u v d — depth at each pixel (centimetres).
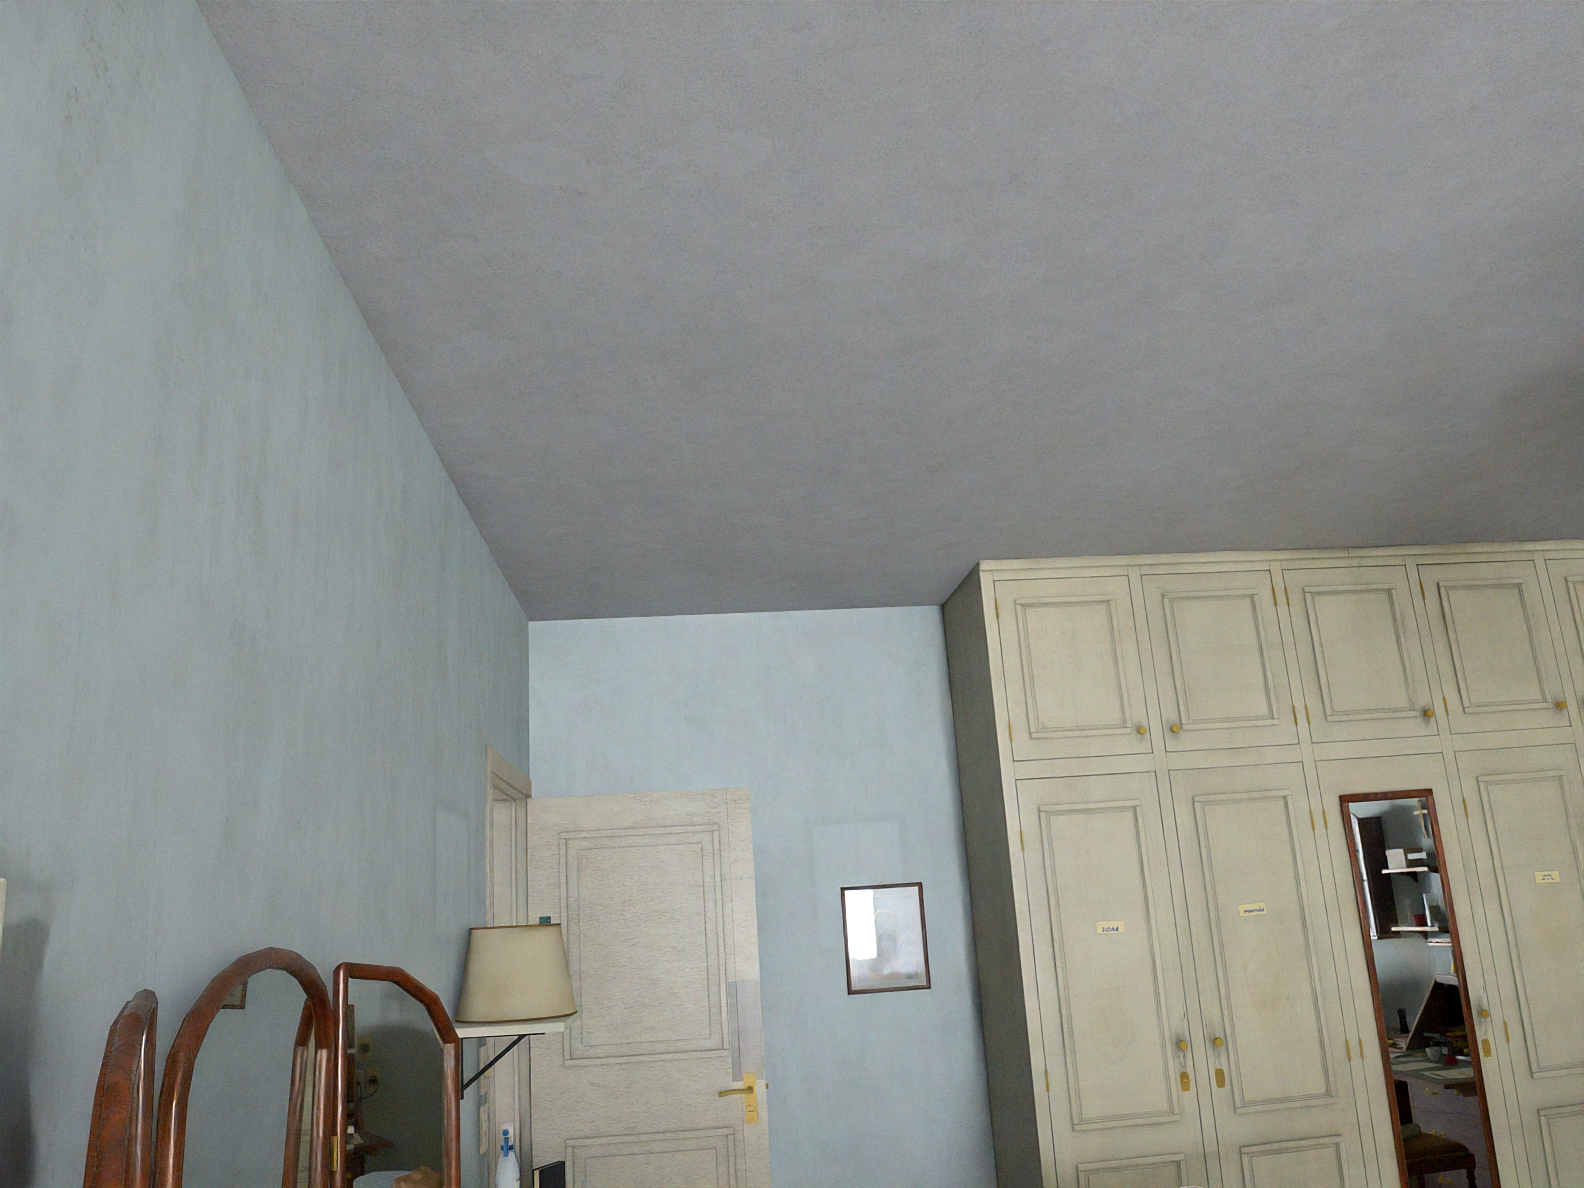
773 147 179.7
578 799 423.6
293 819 170.6
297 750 173.9
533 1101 395.1
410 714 249.0
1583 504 389.5
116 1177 82.2
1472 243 218.3
